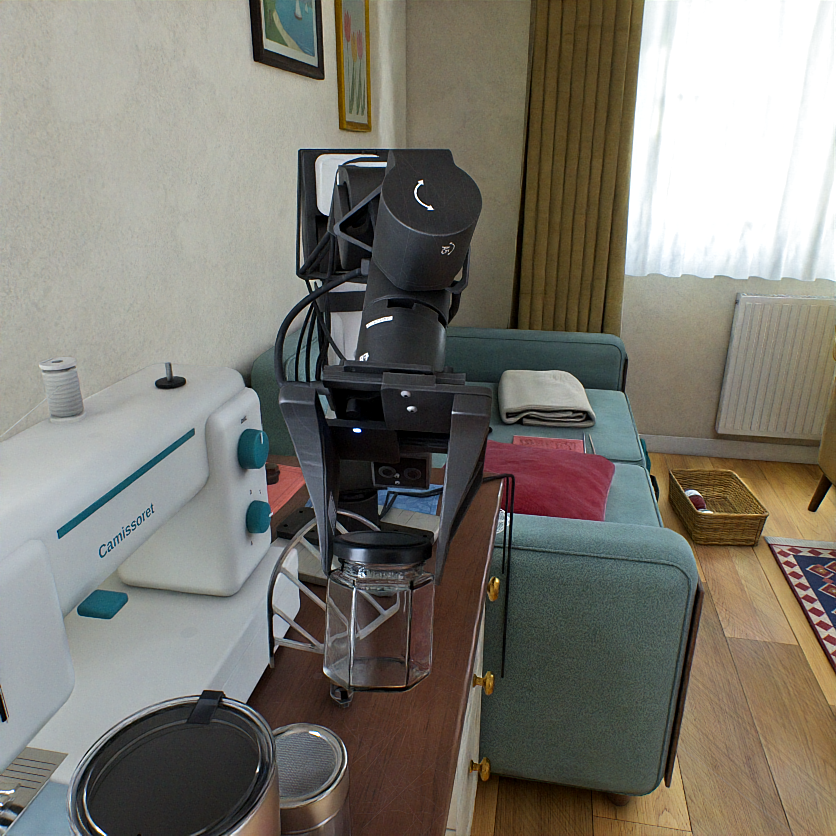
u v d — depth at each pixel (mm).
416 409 393
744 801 1422
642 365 2959
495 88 2685
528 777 1364
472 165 2800
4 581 374
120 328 1019
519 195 2544
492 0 2582
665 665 1214
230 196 1333
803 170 2502
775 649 1857
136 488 497
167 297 1139
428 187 387
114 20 958
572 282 2587
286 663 699
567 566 1181
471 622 760
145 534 515
